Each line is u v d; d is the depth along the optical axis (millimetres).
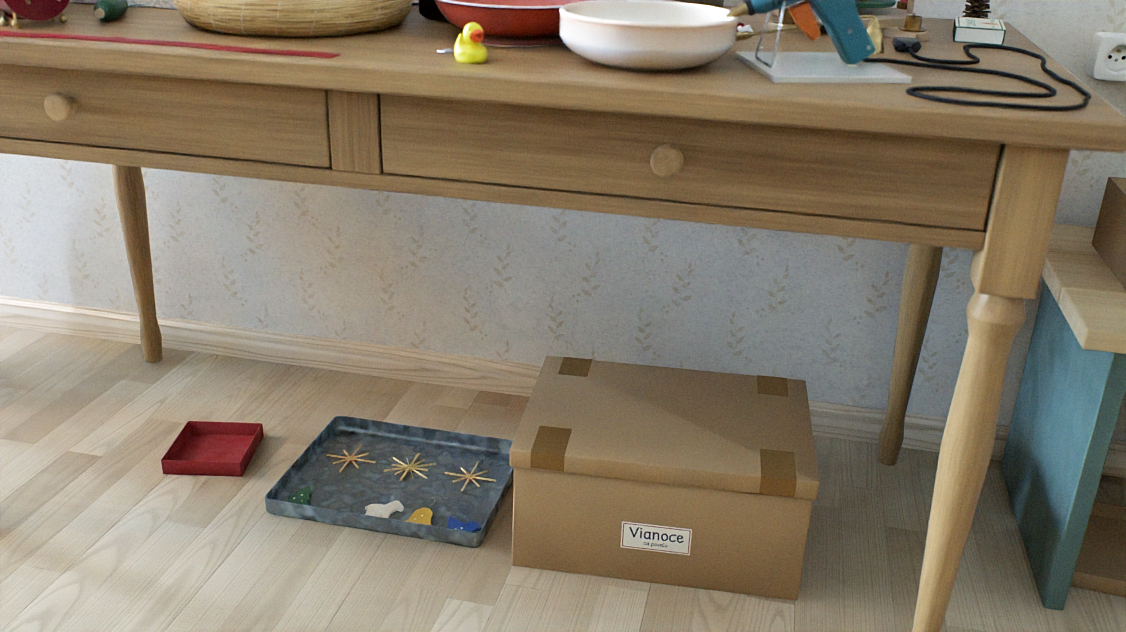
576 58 1173
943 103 1007
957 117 985
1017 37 1432
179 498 1671
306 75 1116
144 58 1151
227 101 1204
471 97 1084
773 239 1805
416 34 1296
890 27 1398
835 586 1517
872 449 1879
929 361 1829
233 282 2089
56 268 2174
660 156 1084
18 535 1569
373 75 1099
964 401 1149
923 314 1703
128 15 1367
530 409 1560
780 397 1619
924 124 994
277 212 2003
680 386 1643
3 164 2101
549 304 1951
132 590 1461
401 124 1167
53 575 1486
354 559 1541
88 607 1426
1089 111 993
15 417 1891
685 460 1440
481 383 2036
